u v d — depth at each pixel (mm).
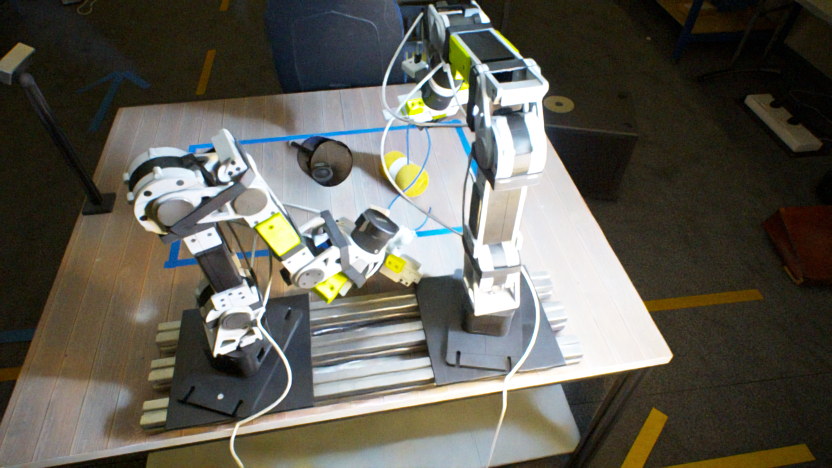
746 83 3107
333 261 786
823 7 2135
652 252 2178
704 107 2926
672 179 2500
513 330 925
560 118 2180
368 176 1291
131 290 1044
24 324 1898
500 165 654
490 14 3699
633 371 1003
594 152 2207
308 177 1286
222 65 3167
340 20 1500
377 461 1359
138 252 1112
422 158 1343
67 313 1004
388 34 1550
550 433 1416
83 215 1183
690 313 1971
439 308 967
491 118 667
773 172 2545
